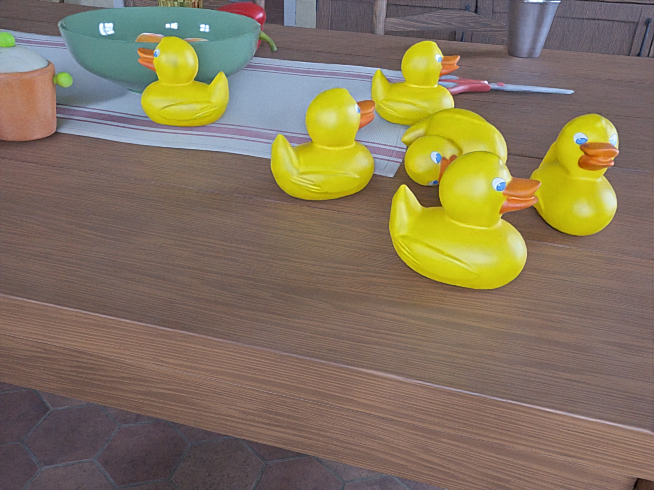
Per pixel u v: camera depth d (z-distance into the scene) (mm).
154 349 387
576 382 349
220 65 743
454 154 542
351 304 406
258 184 567
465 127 553
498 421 342
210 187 557
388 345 370
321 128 510
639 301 423
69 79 623
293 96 810
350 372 354
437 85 705
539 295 424
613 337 386
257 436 509
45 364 538
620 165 641
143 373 512
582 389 344
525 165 633
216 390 498
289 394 374
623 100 854
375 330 382
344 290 420
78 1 3561
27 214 497
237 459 1274
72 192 535
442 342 375
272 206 527
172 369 390
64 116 701
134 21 886
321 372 360
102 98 768
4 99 595
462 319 396
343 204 537
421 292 421
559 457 341
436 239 410
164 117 668
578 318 402
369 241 481
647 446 324
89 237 469
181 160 609
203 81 754
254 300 405
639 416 328
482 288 418
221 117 724
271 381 373
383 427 469
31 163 586
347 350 365
